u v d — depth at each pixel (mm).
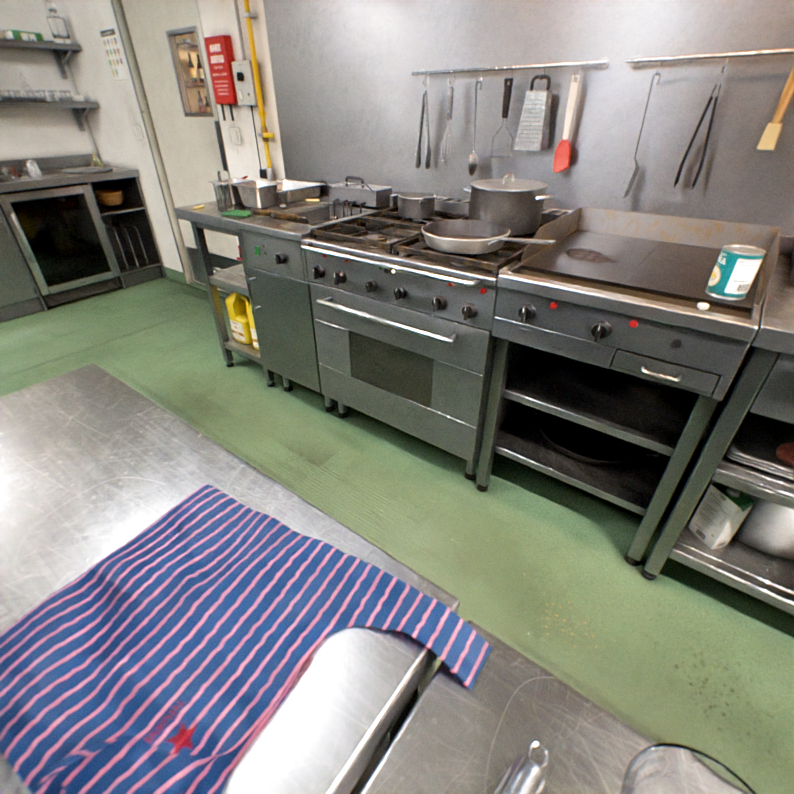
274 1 2104
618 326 1115
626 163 1543
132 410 697
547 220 1676
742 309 1029
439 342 1493
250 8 2206
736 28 1248
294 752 325
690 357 1046
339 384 1943
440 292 1400
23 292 3202
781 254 1373
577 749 341
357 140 2164
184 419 2175
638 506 1400
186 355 2740
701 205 1469
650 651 1232
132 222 3921
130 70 3020
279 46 2198
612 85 1472
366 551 471
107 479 567
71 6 3100
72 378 782
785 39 1202
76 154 3683
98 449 617
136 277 3845
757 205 1385
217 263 3513
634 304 1059
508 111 1643
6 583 444
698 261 1321
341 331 1777
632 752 339
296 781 311
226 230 2026
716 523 1280
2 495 546
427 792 321
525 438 1690
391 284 1509
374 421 2145
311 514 515
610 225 1605
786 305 1029
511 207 1487
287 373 2164
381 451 1958
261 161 2634
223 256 3417
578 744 344
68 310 3378
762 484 1089
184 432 648
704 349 1021
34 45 3046
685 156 1380
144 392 2387
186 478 567
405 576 446
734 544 1329
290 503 529
